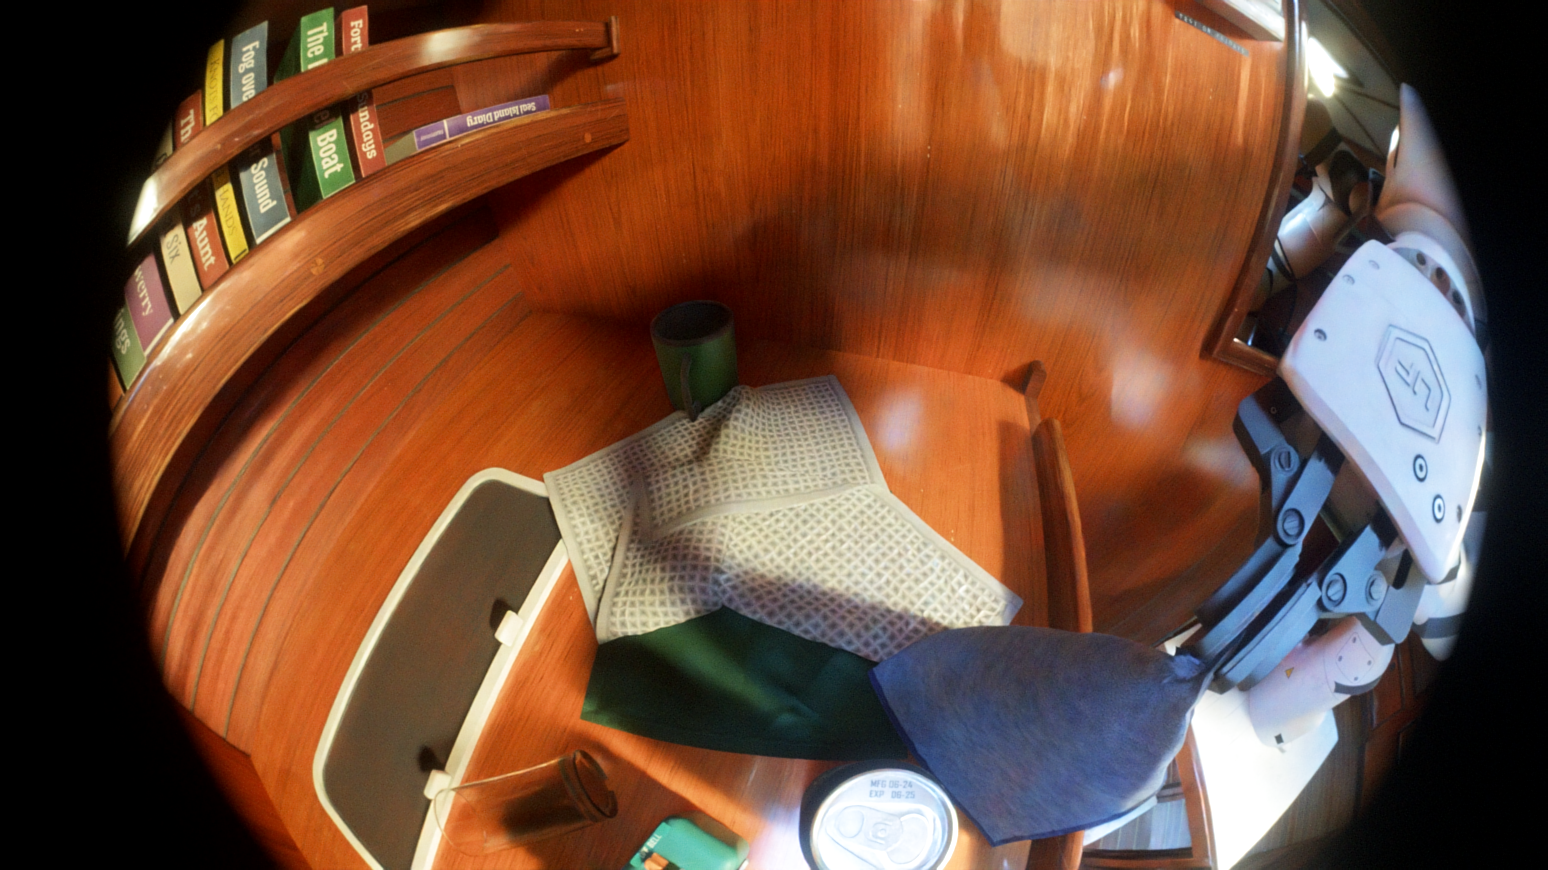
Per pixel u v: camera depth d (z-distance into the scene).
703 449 0.388
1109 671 0.097
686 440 0.396
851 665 0.246
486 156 0.233
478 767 0.163
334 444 0.282
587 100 0.366
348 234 0.145
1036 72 0.252
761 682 0.238
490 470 0.354
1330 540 0.395
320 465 0.261
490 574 0.276
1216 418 0.388
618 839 0.150
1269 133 0.171
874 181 0.368
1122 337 0.382
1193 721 0.278
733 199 0.417
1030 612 0.265
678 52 0.317
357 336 0.311
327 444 0.272
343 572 0.245
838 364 0.491
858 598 0.276
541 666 0.231
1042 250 0.358
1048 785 0.113
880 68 0.293
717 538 0.294
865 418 0.423
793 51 0.300
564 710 0.210
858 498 0.342
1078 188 0.307
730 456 0.368
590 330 0.560
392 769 0.133
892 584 0.285
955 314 0.435
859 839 0.095
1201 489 0.463
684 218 0.446
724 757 0.200
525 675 0.223
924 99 0.302
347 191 0.133
